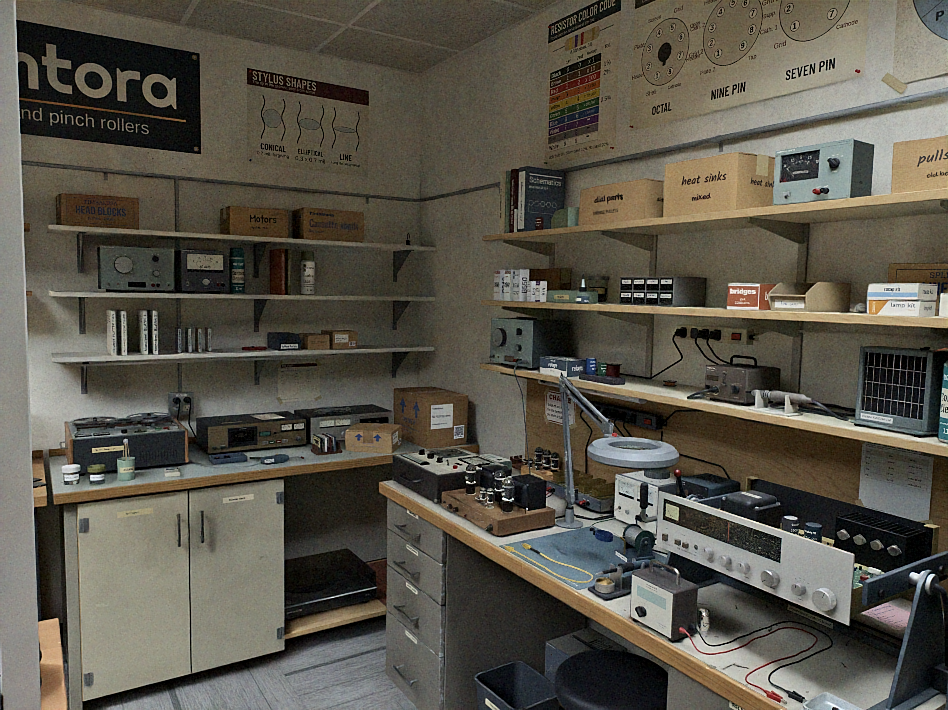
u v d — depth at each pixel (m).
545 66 2.918
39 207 2.939
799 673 1.388
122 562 2.618
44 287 2.973
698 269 2.286
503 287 2.852
